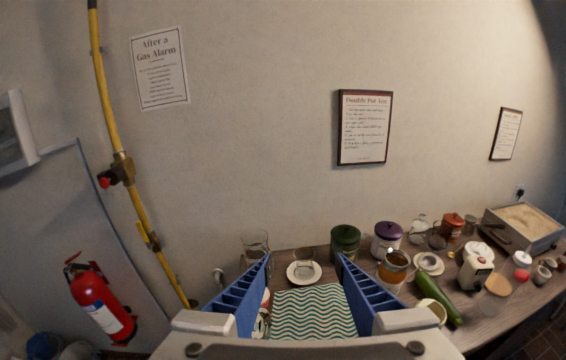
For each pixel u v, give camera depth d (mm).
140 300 855
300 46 496
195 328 74
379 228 698
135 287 811
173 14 400
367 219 807
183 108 525
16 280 687
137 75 452
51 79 382
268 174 661
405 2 453
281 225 760
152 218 668
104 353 1073
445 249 745
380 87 576
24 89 358
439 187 789
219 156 609
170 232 705
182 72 476
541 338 1000
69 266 574
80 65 395
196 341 63
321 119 602
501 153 744
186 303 817
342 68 538
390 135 655
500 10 455
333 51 512
